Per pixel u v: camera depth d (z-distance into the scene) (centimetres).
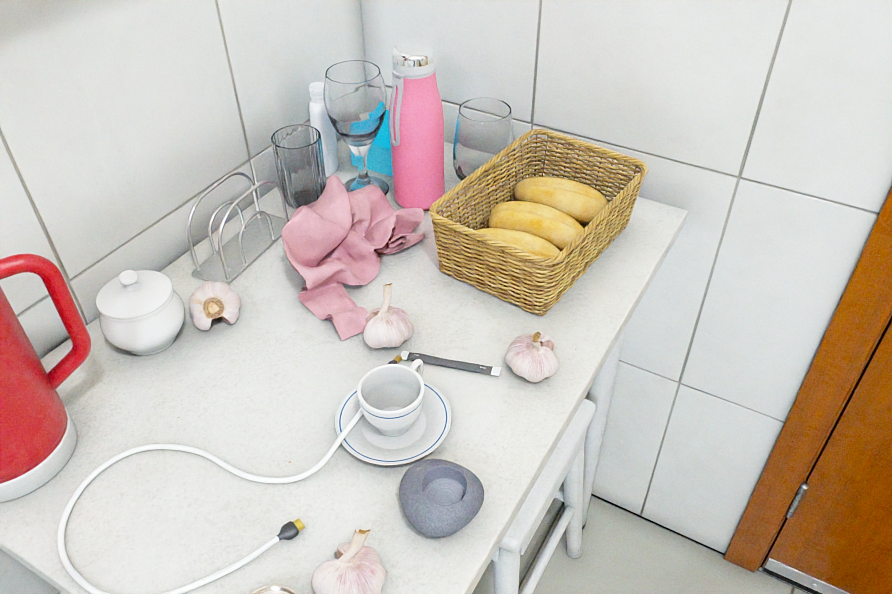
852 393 110.1
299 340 84.0
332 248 92.5
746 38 87.9
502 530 66.2
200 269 93.1
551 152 102.2
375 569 59.4
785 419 118.2
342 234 91.8
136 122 84.2
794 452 119.6
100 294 79.5
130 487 69.4
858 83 84.6
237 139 99.4
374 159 109.5
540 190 97.3
